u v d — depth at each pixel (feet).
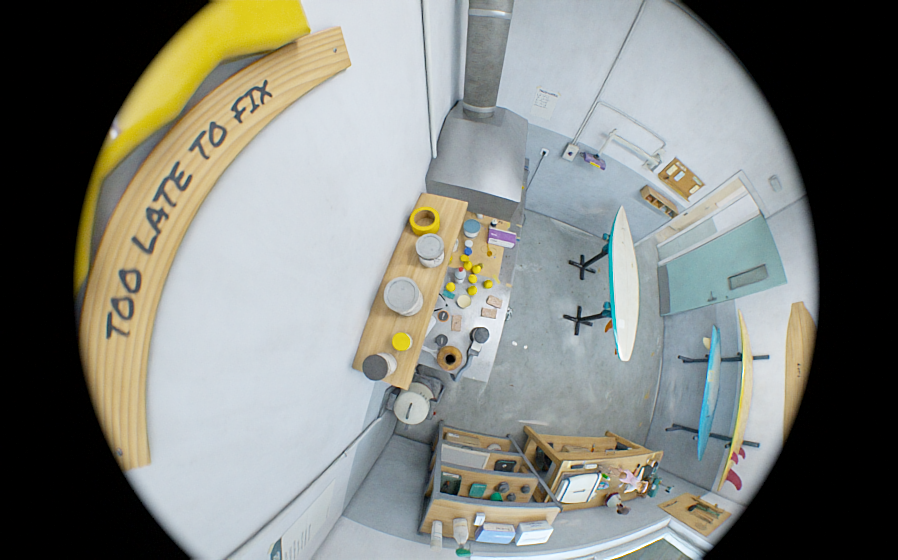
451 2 0.744
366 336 1.914
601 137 3.985
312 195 0.812
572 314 7.243
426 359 4.069
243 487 0.427
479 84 1.641
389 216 1.791
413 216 2.125
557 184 6.590
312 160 0.712
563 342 6.936
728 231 3.200
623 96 2.498
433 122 1.763
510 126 2.286
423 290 2.050
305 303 1.001
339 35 0.364
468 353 4.103
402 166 1.656
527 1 1.308
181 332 0.299
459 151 2.225
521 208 5.163
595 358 6.695
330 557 0.967
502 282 4.544
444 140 2.214
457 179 2.315
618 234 5.188
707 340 3.553
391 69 0.831
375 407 3.037
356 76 0.645
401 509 2.582
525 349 6.901
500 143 2.124
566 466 3.204
